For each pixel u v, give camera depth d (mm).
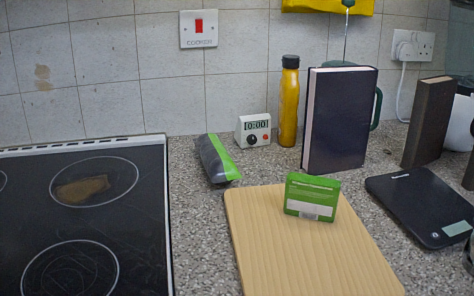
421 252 508
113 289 444
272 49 820
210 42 774
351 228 542
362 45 859
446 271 466
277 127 843
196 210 612
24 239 515
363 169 737
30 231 534
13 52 687
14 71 706
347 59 869
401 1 823
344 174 719
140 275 472
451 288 436
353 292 426
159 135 846
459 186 671
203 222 583
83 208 602
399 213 572
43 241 516
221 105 858
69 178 689
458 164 753
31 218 565
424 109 659
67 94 763
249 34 793
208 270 487
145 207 614
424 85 640
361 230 537
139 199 635
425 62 919
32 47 694
